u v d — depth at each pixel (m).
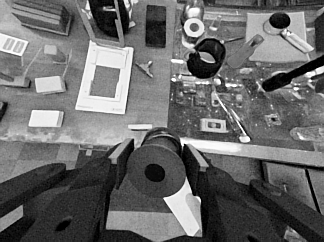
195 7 0.362
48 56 0.345
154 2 0.416
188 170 0.079
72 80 0.336
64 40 0.360
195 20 0.360
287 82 0.337
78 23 0.375
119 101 0.316
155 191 0.079
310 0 1.209
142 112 0.331
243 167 1.231
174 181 0.074
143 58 0.369
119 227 1.044
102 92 0.322
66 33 0.358
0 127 0.298
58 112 0.299
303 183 0.927
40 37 0.355
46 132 0.302
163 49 0.382
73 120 0.312
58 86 0.312
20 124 0.302
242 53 0.347
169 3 0.420
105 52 0.351
